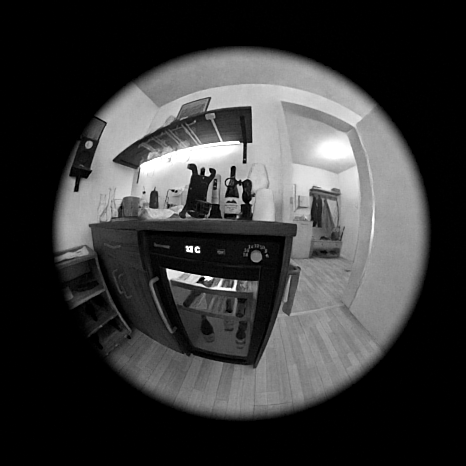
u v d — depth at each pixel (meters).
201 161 0.662
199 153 0.655
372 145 0.330
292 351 0.443
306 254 2.332
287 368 0.315
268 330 0.280
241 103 0.550
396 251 0.285
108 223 0.272
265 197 0.245
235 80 0.428
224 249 0.260
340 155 1.434
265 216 0.246
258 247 0.254
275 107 0.521
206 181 0.309
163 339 0.346
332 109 0.434
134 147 0.403
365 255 0.640
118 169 0.521
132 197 0.582
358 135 0.439
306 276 1.565
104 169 0.371
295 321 0.738
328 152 1.491
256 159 0.631
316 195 2.437
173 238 0.272
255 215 0.258
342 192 2.239
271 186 0.648
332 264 1.915
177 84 0.337
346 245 2.161
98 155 0.254
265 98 0.517
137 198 0.632
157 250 0.283
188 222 0.230
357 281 0.681
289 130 1.248
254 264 0.260
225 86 0.503
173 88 0.373
